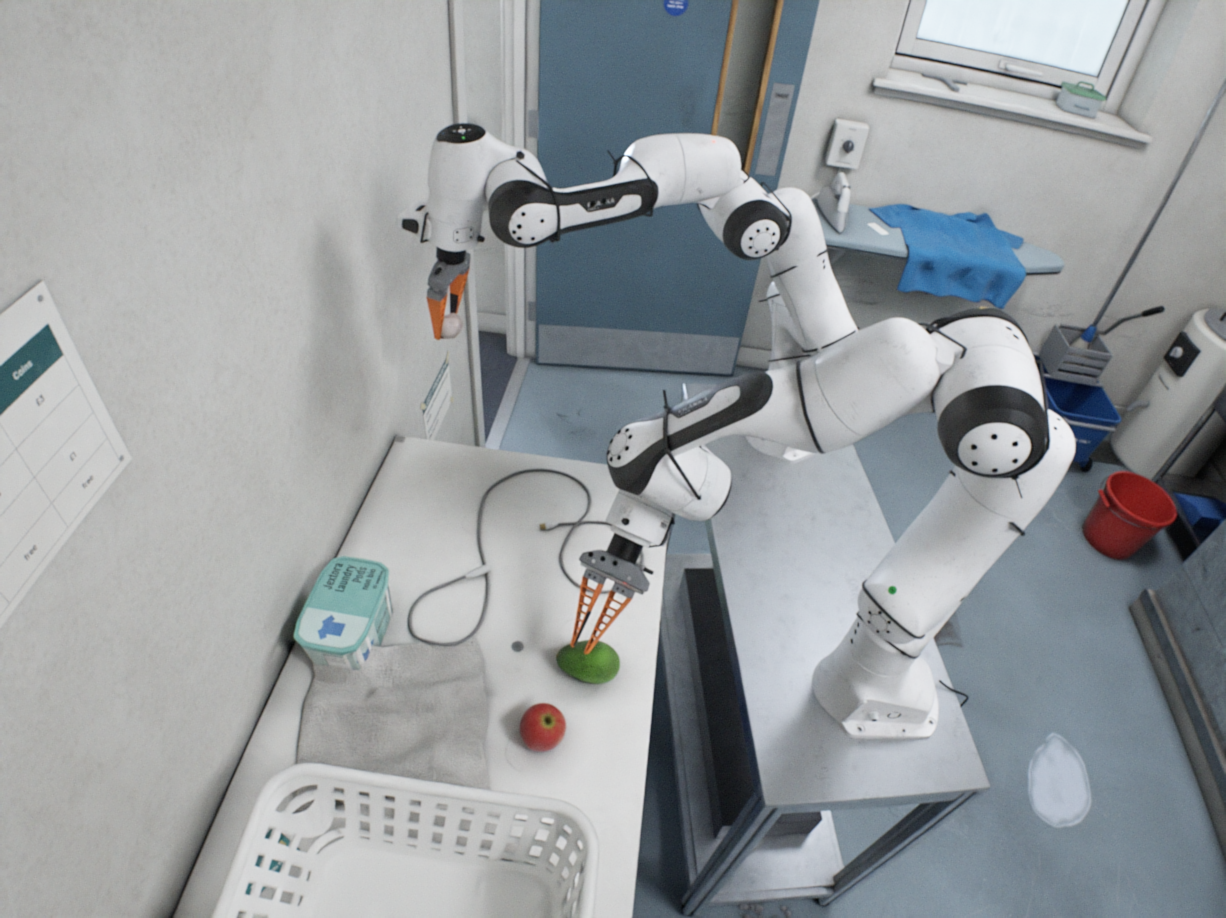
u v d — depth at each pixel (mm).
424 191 1425
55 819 598
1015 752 1971
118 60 558
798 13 2125
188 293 730
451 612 1174
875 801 1063
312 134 935
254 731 992
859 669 1063
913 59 2443
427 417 1687
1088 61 2352
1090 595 2425
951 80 2393
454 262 1102
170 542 759
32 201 500
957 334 724
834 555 1395
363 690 1052
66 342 562
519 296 2946
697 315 2957
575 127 2400
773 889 1540
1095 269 2699
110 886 683
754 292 3003
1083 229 2593
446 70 1423
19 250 497
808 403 757
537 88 2351
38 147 494
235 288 819
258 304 877
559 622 1178
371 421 1334
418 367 1568
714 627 1933
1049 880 1701
